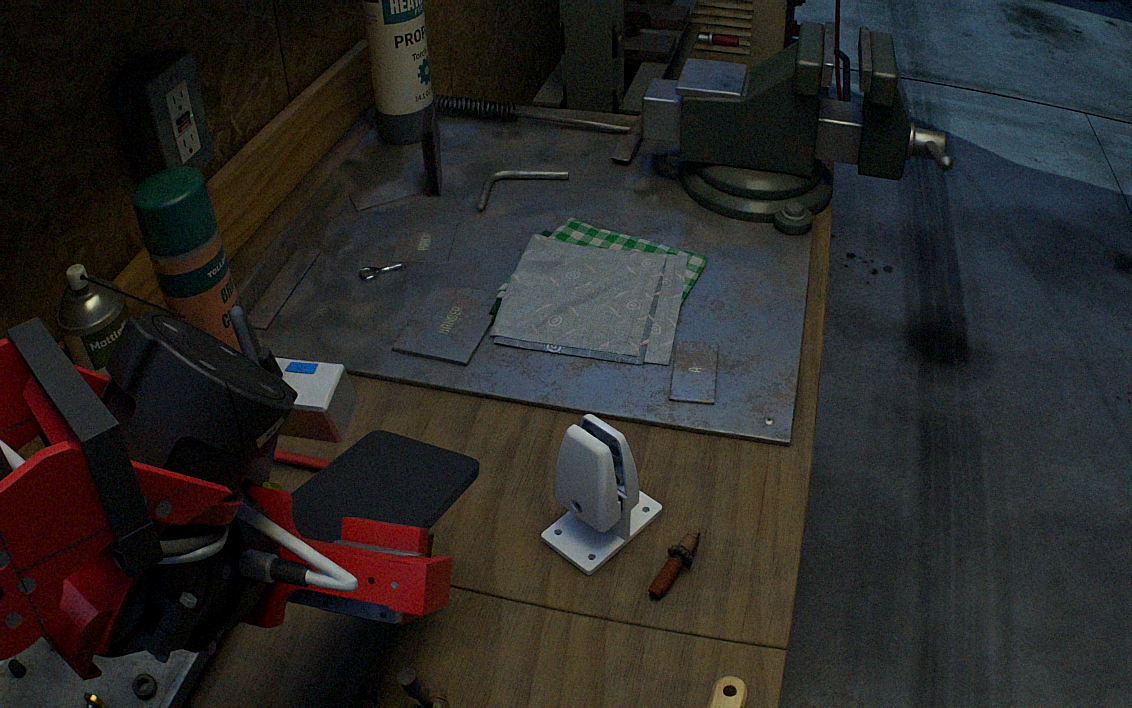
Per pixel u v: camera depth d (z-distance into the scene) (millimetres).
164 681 560
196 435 262
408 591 348
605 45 1237
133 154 777
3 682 541
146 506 240
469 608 624
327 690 569
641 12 1547
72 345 647
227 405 265
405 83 1067
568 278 882
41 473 212
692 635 608
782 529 673
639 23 1681
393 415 772
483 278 906
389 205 1015
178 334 282
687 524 680
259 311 869
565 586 639
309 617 615
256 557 320
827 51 887
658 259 902
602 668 587
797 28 2090
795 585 634
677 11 1546
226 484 280
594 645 601
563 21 1227
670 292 871
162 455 259
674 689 573
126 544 237
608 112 1305
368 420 767
